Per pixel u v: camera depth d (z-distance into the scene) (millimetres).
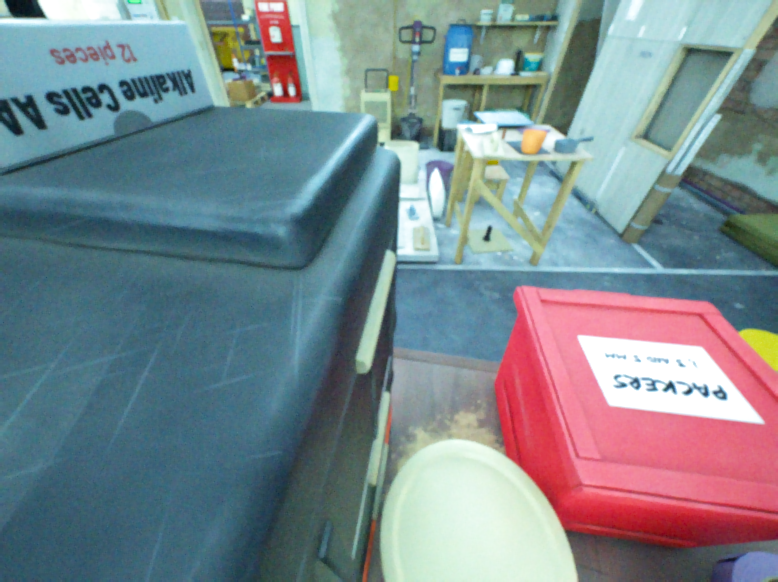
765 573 277
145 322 66
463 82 3647
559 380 249
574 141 1685
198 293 73
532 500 246
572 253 2285
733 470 204
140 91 113
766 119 2614
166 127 121
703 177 3109
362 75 4023
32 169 87
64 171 86
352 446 106
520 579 213
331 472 78
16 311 69
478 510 242
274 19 5553
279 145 105
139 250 83
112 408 52
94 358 59
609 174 2599
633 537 297
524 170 3518
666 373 258
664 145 2201
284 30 5654
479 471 263
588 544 309
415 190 2802
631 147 2372
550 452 251
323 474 70
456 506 244
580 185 2990
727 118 2899
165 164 91
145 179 83
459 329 1730
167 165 90
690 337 288
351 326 81
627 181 2403
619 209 2479
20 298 72
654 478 197
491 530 233
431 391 433
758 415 232
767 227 2283
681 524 239
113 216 76
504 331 1720
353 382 93
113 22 102
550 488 249
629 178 2384
